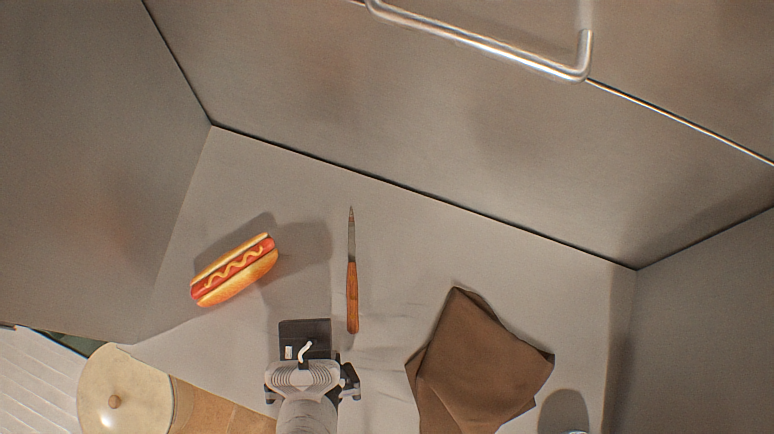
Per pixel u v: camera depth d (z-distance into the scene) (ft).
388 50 1.666
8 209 1.379
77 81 1.565
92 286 1.980
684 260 2.171
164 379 3.867
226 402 4.718
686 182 1.718
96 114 1.726
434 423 2.409
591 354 2.551
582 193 2.111
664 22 1.120
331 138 2.487
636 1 1.101
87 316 1.987
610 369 2.533
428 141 2.177
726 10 0.999
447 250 2.665
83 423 3.749
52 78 1.434
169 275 2.600
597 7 1.172
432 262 2.649
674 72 1.258
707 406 1.705
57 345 4.545
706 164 1.568
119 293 2.225
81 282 1.890
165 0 1.775
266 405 2.462
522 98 1.653
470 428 2.405
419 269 2.639
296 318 2.566
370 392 2.490
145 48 1.925
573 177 2.014
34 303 1.608
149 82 2.032
